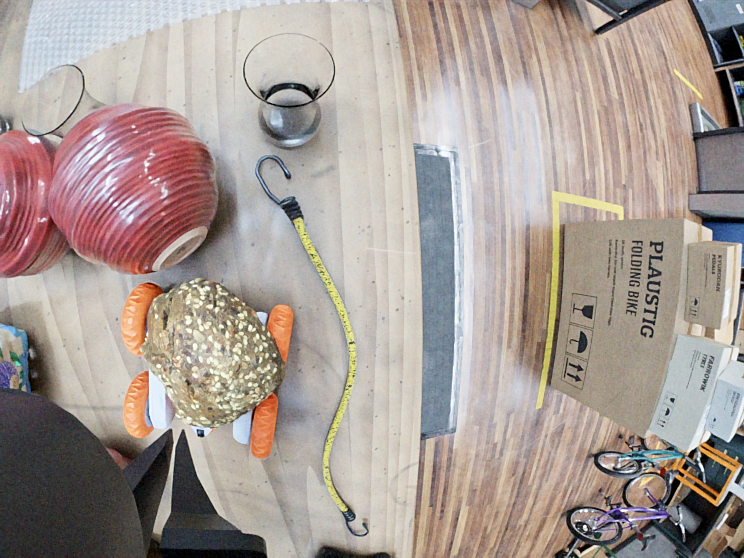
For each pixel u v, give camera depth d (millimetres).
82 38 146
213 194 176
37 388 253
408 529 395
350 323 281
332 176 242
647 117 1008
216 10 167
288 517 353
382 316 290
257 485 331
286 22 184
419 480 1489
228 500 332
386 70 213
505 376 1369
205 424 213
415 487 368
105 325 249
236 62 193
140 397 223
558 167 1073
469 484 1569
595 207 1160
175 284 250
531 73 907
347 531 377
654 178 1147
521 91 937
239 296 263
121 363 263
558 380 1376
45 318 234
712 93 920
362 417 321
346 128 229
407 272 279
